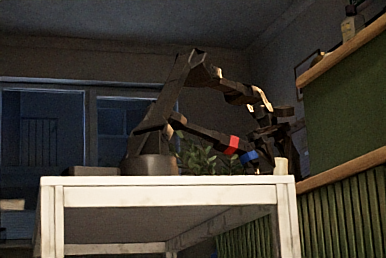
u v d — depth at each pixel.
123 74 5.708
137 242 2.292
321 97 1.594
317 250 1.602
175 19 5.346
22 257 5.075
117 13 5.175
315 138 1.617
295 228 1.290
